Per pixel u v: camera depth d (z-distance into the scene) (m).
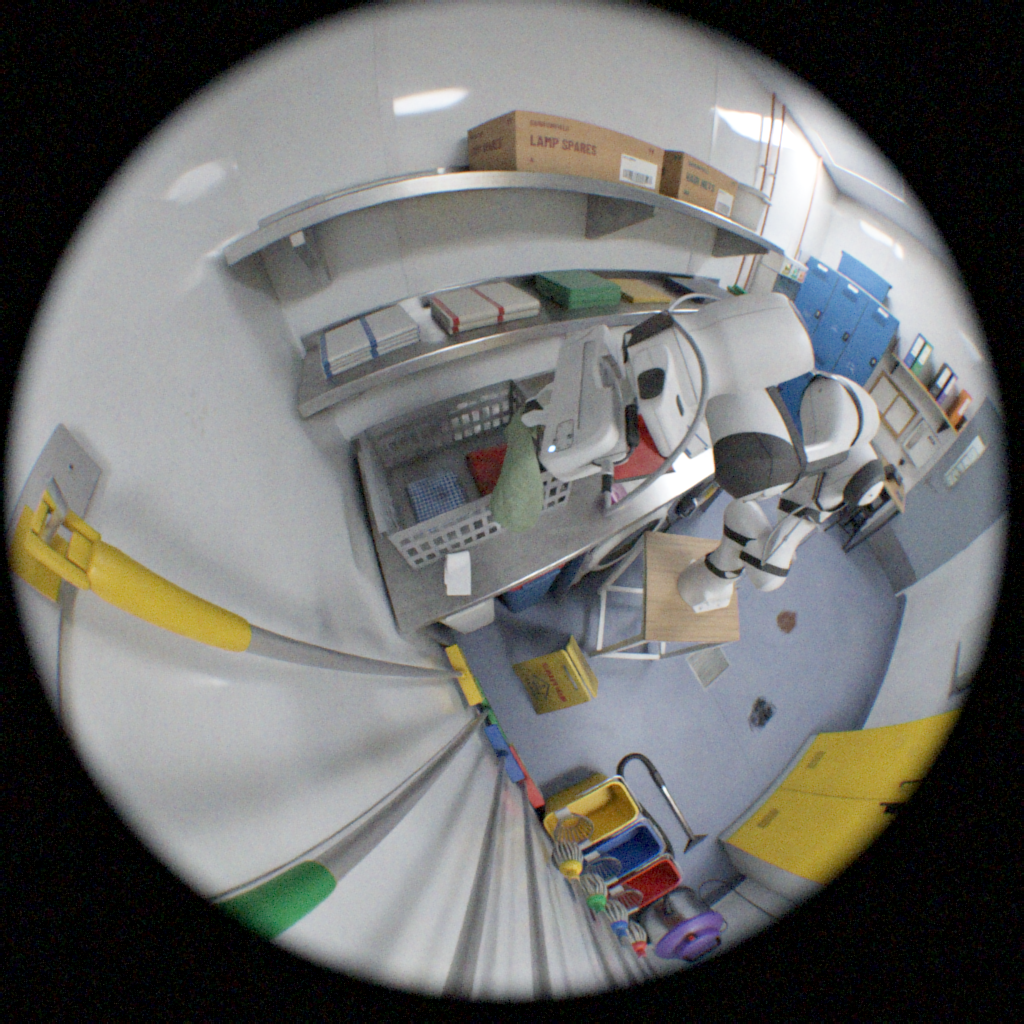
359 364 0.566
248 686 0.161
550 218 0.655
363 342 0.540
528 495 0.434
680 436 0.225
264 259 0.418
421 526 0.617
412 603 0.709
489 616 1.331
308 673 0.263
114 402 0.083
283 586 0.301
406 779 0.306
